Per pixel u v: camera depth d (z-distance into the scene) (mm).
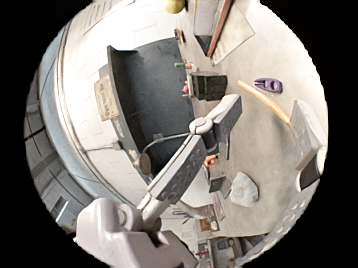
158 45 425
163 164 777
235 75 108
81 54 338
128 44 413
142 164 396
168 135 680
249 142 115
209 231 1056
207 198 444
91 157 844
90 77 479
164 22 345
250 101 96
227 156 200
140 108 602
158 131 673
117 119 628
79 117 620
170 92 566
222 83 144
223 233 179
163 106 602
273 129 62
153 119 637
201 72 177
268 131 71
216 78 137
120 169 891
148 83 537
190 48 257
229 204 186
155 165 755
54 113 537
